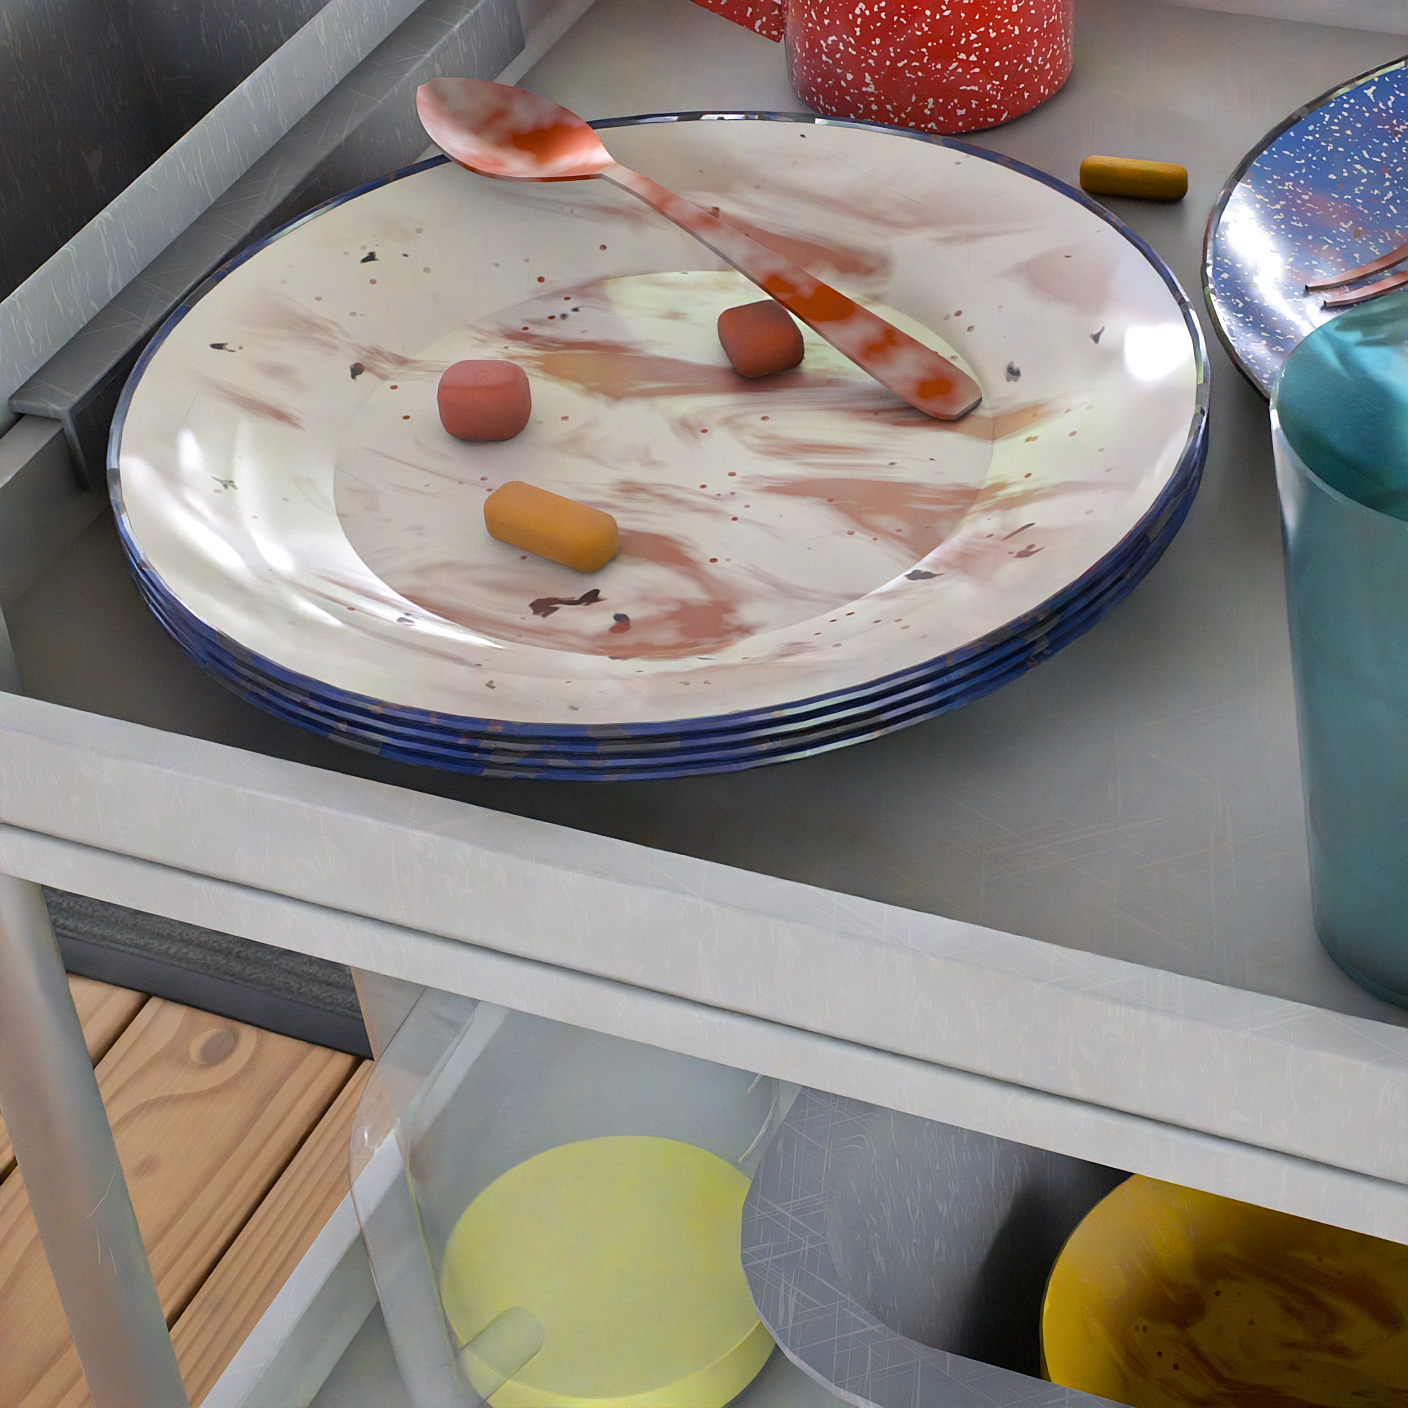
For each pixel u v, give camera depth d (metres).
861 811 0.700
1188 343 0.772
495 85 0.875
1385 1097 0.600
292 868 0.692
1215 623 0.741
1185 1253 0.954
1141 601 0.750
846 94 0.921
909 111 0.916
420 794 0.677
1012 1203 0.950
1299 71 0.938
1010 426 0.778
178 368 0.800
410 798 0.676
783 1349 0.795
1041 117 0.929
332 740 0.698
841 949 0.636
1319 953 0.655
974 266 0.823
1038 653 0.700
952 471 0.768
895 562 0.742
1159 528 0.720
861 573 0.740
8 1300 1.715
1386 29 0.953
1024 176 0.838
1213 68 0.943
